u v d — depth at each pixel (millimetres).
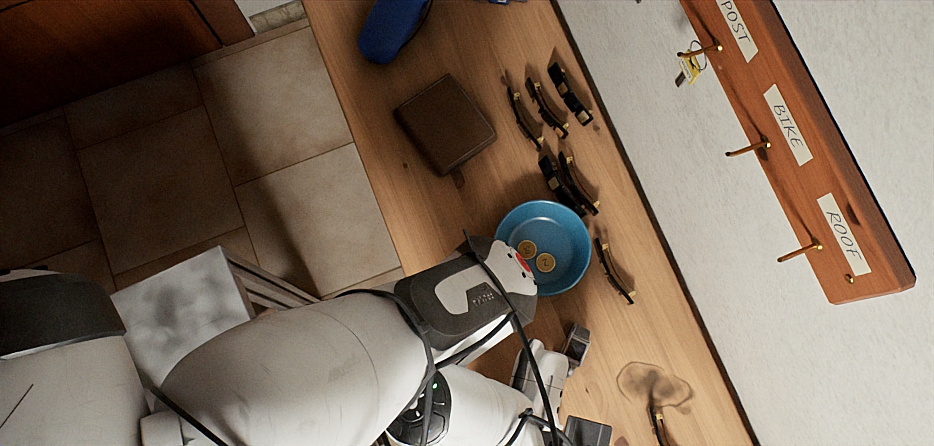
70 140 1816
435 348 523
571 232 945
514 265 688
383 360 485
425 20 1016
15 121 1808
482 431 643
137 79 1849
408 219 959
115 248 1761
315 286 1744
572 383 917
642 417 909
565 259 944
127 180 1795
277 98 1840
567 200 948
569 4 1003
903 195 491
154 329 972
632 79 882
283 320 442
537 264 940
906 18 431
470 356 701
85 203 1783
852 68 493
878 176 509
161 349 967
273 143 1816
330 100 1839
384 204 963
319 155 1811
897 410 595
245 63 1858
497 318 636
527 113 989
